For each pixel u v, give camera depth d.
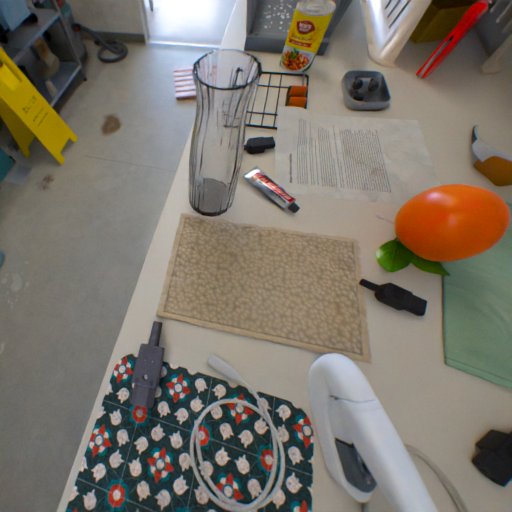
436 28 0.518
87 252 1.270
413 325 0.296
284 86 0.510
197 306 0.320
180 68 1.875
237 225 0.370
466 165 0.393
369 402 0.208
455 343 0.282
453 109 0.448
